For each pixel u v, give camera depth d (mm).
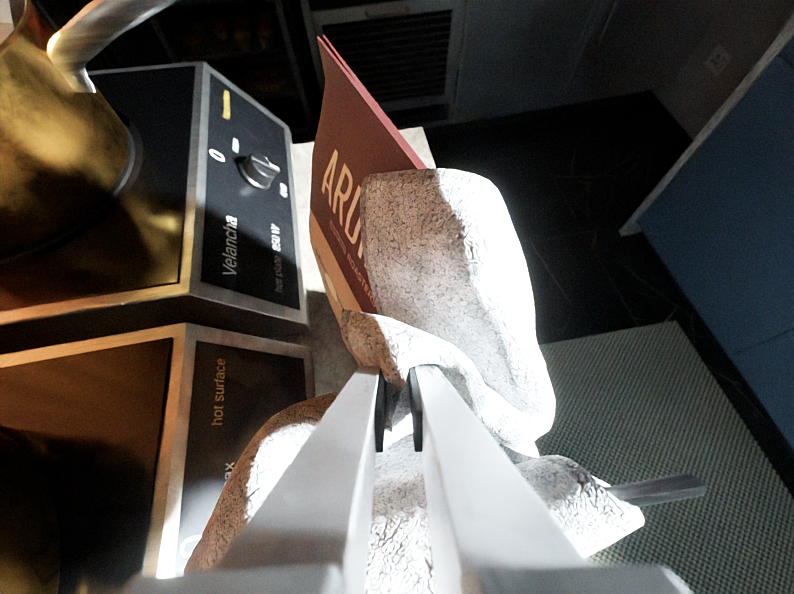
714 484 1217
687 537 1151
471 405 123
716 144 1229
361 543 55
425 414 79
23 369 269
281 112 2157
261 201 418
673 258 1457
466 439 65
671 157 1931
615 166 1911
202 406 268
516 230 1727
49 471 237
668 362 1408
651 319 1500
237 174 407
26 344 317
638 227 1660
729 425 1302
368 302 194
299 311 386
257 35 1534
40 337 313
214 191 370
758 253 1163
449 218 115
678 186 1384
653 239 1533
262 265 374
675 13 1694
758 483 1219
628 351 1430
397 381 105
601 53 1776
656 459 1251
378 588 89
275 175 460
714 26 1795
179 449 246
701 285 1364
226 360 298
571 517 95
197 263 318
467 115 1898
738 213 1198
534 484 100
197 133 392
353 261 197
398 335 111
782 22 1537
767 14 1582
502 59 1695
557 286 1578
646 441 1277
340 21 1461
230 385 291
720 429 1296
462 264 117
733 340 1290
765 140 1094
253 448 109
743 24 1675
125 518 224
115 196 347
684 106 2000
